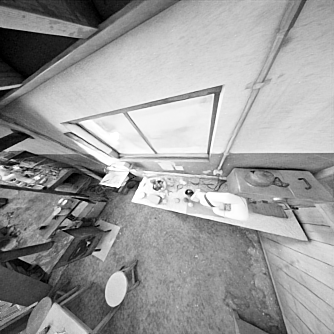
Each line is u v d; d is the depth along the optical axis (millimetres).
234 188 745
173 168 1120
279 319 852
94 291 1256
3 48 298
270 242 1031
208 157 828
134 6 173
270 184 570
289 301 796
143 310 1060
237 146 572
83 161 1615
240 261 1131
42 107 576
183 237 1418
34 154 1759
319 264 610
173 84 339
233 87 315
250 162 704
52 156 1701
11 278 1076
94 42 240
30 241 1991
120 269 1279
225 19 209
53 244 1216
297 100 315
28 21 136
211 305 980
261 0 184
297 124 387
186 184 1190
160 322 984
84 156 1264
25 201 2999
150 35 248
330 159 529
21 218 2522
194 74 303
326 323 567
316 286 621
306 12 186
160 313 1021
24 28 144
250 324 824
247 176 640
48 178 2173
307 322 663
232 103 360
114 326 1035
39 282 1269
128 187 2156
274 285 956
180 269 1204
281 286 876
